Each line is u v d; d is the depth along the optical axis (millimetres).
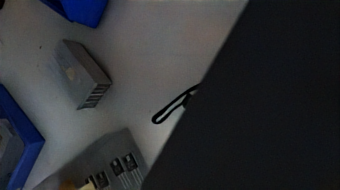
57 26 303
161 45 224
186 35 211
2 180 339
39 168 323
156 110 227
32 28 331
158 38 226
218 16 196
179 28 215
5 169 328
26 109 339
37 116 326
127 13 245
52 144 309
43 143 314
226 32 193
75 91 243
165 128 222
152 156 230
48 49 313
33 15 330
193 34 208
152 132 230
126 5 246
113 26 255
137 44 239
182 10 213
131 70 243
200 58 205
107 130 260
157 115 133
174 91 218
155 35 228
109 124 258
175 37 217
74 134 287
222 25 195
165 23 222
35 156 318
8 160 323
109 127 258
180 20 214
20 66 347
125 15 247
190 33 209
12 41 357
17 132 298
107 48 259
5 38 368
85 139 277
